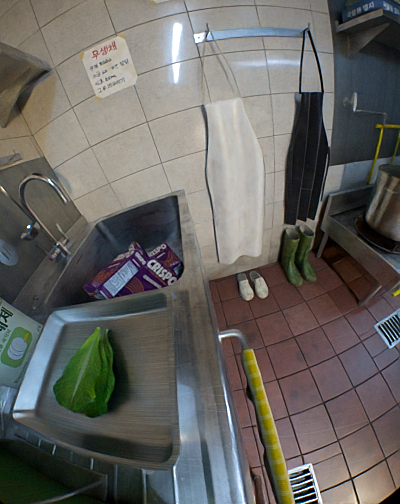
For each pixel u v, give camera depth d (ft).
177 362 0.694
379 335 1.872
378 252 1.943
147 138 2.043
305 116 1.786
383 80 1.253
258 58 1.399
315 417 1.460
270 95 1.738
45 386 0.637
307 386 1.872
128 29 1.061
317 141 2.011
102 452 0.319
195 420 0.472
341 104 1.713
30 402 0.517
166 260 2.357
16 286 1.218
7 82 0.844
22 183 1.203
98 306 0.941
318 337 2.413
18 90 0.953
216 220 2.982
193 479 0.287
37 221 1.526
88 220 2.765
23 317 0.822
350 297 2.687
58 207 2.115
